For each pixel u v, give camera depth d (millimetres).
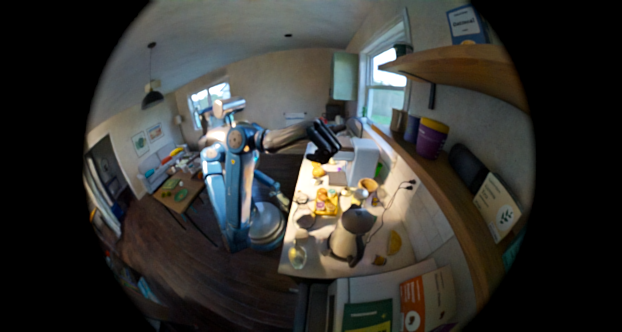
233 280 836
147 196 1494
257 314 563
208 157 561
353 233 349
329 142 276
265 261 1104
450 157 222
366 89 1358
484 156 132
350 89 1531
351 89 1530
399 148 335
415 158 267
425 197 413
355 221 377
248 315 529
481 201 87
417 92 443
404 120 424
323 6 616
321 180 913
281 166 2753
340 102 2534
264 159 3029
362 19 759
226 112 629
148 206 1274
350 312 145
